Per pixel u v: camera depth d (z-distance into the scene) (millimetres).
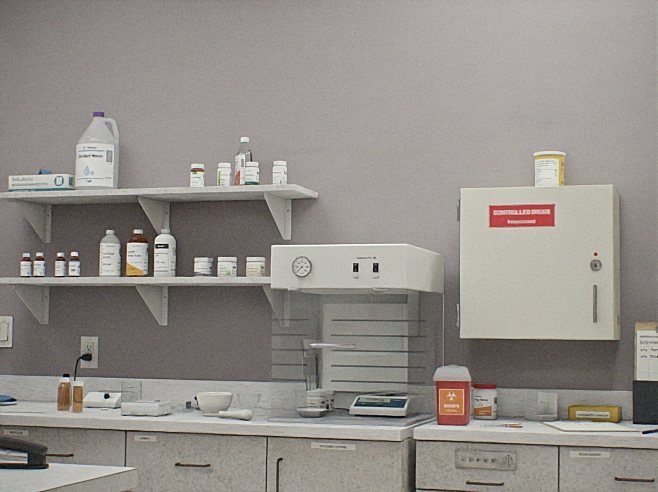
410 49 3929
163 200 4108
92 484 2096
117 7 4278
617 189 3690
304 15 4053
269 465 3330
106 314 4203
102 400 3904
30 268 4166
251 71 4098
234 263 3894
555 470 3157
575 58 3759
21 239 4331
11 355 4309
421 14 3925
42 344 4273
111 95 4259
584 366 3683
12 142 4372
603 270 3422
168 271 3969
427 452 3266
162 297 4135
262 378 4006
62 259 4273
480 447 3223
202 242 4109
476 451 3218
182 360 4101
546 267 3472
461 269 3549
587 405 3625
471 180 3834
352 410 3485
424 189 3880
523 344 3745
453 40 3886
